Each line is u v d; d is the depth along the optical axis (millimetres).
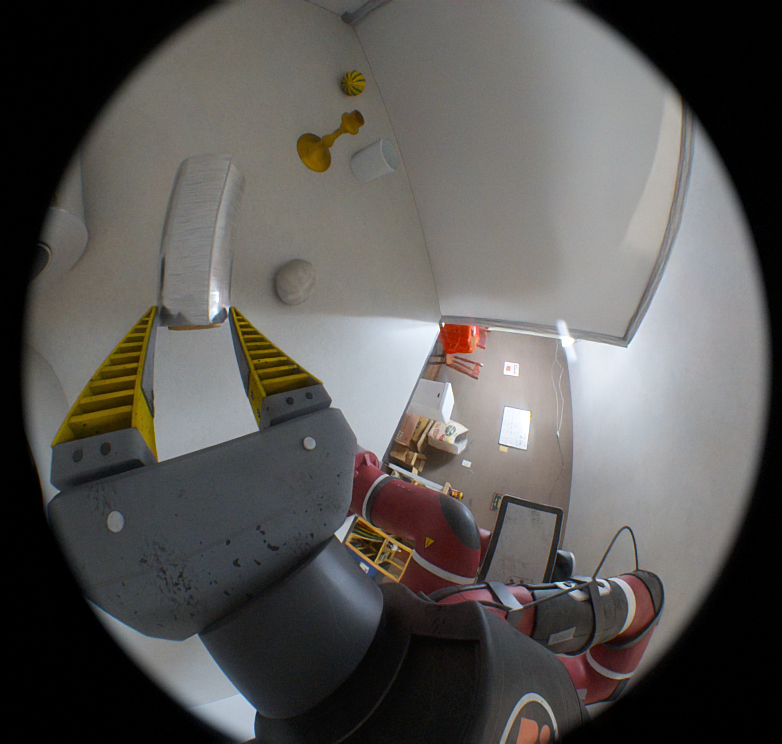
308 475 64
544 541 251
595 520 881
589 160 227
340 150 298
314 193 285
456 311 929
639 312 377
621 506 648
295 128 200
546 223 443
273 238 247
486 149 371
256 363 93
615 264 369
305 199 274
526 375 2724
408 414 2549
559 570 223
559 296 590
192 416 176
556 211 397
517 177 391
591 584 83
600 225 331
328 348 395
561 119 193
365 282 463
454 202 554
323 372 391
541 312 685
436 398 1940
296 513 51
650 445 551
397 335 634
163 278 66
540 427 2160
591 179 261
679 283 342
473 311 878
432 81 257
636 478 598
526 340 3138
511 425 2349
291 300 261
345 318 425
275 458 60
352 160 327
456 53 166
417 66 227
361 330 478
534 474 1844
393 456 2313
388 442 679
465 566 222
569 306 589
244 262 217
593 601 66
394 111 366
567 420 2031
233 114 107
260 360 96
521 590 112
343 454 81
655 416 557
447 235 664
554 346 2817
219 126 102
